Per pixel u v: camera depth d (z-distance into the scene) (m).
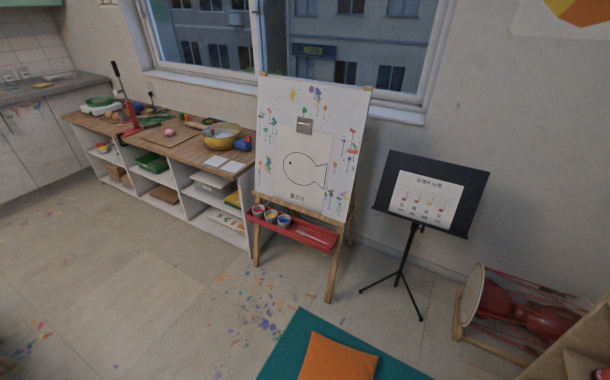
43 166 2.256
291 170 1.376
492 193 1.323
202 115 2.109
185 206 1.965
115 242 1.965
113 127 1.944
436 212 1.168
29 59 2.398
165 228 2.083
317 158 1.281
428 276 1.719
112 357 1.336
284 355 1.338
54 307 1.553
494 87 1.113
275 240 1.977
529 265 1.409
